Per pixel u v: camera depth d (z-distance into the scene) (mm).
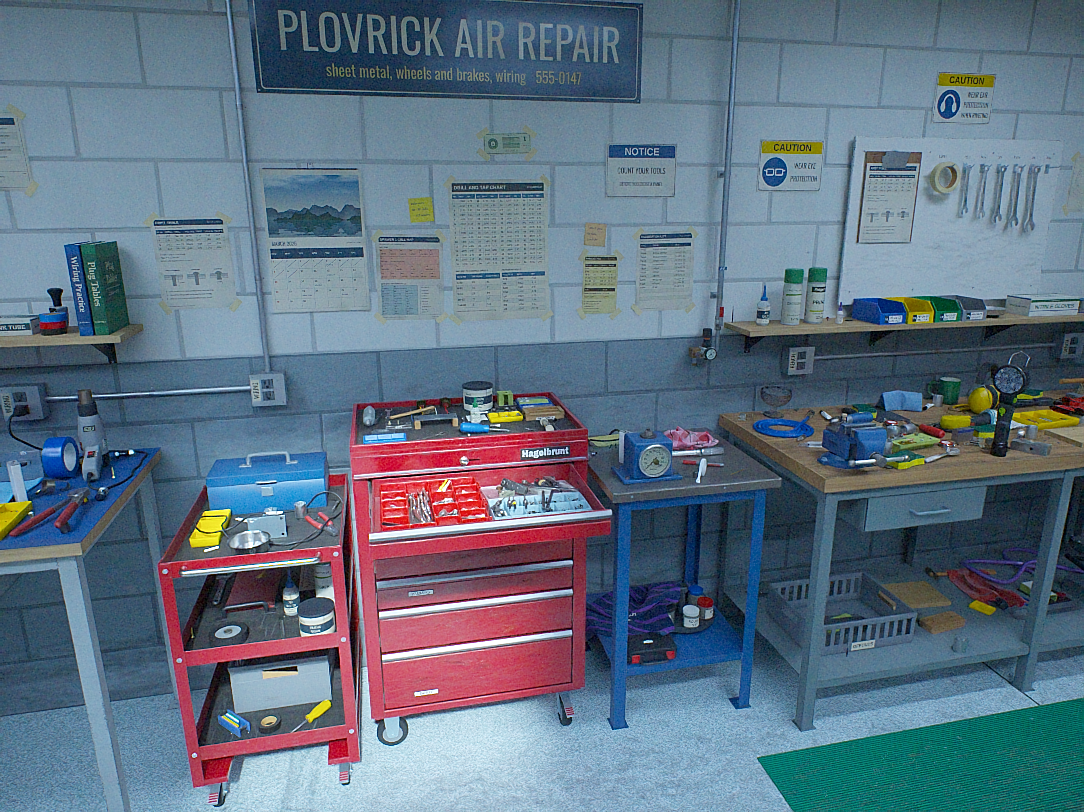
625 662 2381
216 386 2378
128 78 2102
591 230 2519
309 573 2429
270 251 2301
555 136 2412
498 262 2475
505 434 2124
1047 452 2332
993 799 2143
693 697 2593
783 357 2804
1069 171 2889
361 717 2496
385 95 2261
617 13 2352
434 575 2181
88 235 2183
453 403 2522
